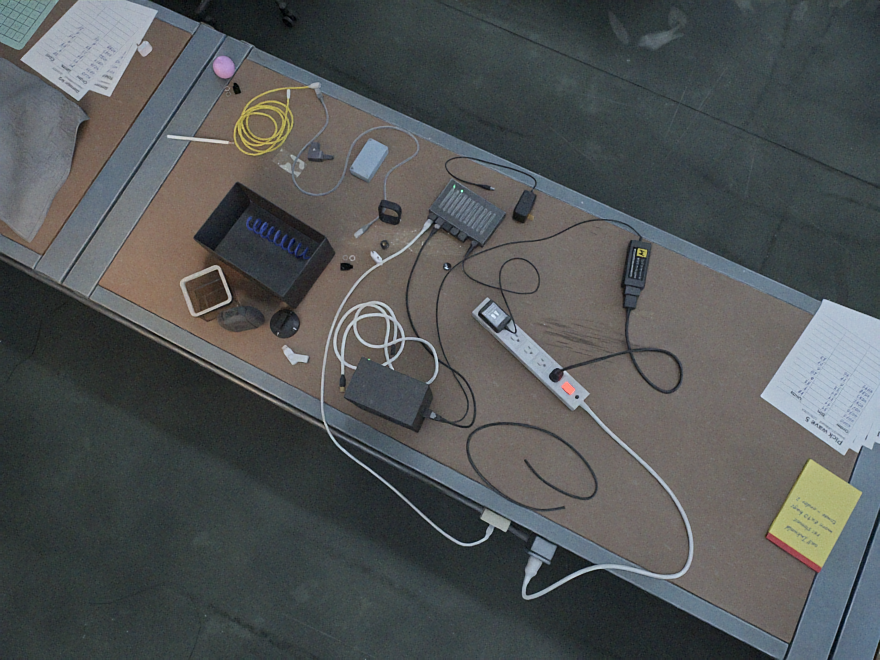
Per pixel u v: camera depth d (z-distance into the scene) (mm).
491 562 2213
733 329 1481
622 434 1431
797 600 1344
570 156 2563
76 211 1585
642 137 2576
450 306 1508
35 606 2211
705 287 1506
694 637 2145
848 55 2643
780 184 2517
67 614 2202
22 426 2357
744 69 2638
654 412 1441
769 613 1339
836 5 2700
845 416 1428
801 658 1319
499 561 2214
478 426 1442
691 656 2132
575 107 2613
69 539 2260
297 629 2176
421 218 1561
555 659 2138
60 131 1630
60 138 1628
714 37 2676
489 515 1423
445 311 1505
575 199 1565
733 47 2663
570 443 1429
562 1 2732
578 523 1389
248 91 1652
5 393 2387
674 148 2562
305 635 2171
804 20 2686
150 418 2354
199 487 2293
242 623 2184
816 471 1397
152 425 2348
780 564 1361
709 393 1448
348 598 2196
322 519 2258
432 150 1603
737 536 1376
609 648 2143
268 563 2228
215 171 1602
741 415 1435
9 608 2211
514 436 1435
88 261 1554
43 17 1715
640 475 1409
